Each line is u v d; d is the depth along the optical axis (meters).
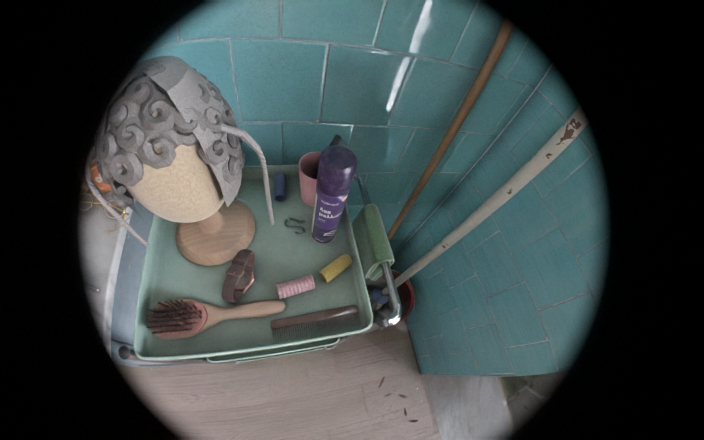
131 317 0.362
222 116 0.231
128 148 0.170
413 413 0.975
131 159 0.175
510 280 0.591
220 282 0.387
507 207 0.588
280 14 0.289
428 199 0.819
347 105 0.443
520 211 0.551
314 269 0.430
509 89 0.461
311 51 0.344
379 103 0.452
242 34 0.300
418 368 1.082
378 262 0.440
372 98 0.439
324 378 0.994
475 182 0.691
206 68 0.329
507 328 0.601
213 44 0.301
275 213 0.474
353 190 0.689
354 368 1.037
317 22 0.308
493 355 0.649
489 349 0.665
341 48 0.348
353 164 0.295
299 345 0.651
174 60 0.198
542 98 0.452
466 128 0.550
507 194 0.342
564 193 0.438
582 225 0.404
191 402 0.840
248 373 0.947
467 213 0.735
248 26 0.292
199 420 0.811
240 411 0.866
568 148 0.415
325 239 0.442
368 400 0.977
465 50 0.376
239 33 0.297
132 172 0.180
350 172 0.294
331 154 0.297
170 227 0.416
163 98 0.179
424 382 1.052
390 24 0.325
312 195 0.459
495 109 0.508
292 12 0.289
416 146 0.577
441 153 0.544
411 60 0.383
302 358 1.019
